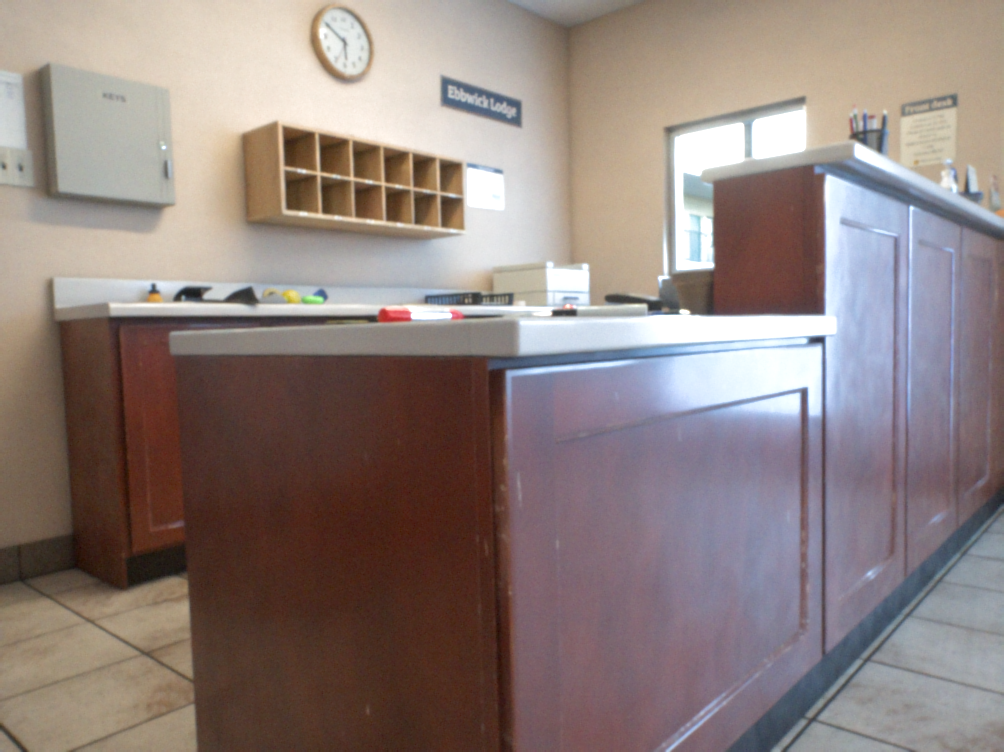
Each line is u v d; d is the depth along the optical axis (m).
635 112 4.232
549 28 4.368
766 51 3.731
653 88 4.149
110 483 2.304
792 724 1.414
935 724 1.418
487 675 0.782
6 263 2.385
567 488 0.838
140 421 2.280
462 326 0.772
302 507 0.985
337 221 3.043
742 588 1.185
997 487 2.794
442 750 0.837
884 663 1.677
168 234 2.762
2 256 2.377
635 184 4.263
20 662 1.805
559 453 0.826
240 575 1.102
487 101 3.992
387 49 3.492
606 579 0.900
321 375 0.938
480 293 3.394
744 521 1.184
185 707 1.561
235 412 1.080
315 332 0.940
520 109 4.191
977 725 1.411
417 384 0.823
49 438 2.488
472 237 3.939
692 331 0.983
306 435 0.968
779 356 1.252
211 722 1.193
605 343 0.835
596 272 4.475
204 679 1.199
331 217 2.985
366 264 3.433
